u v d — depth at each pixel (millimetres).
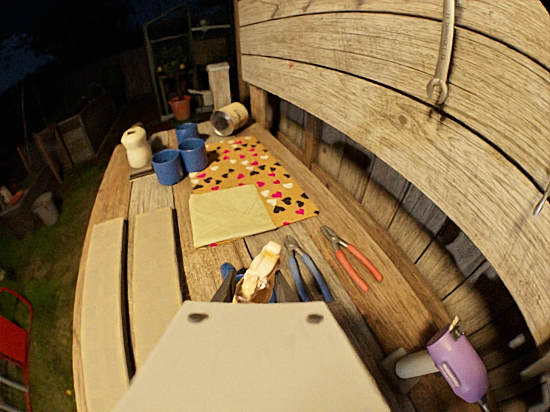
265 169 641
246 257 427
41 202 1617
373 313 319
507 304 214
